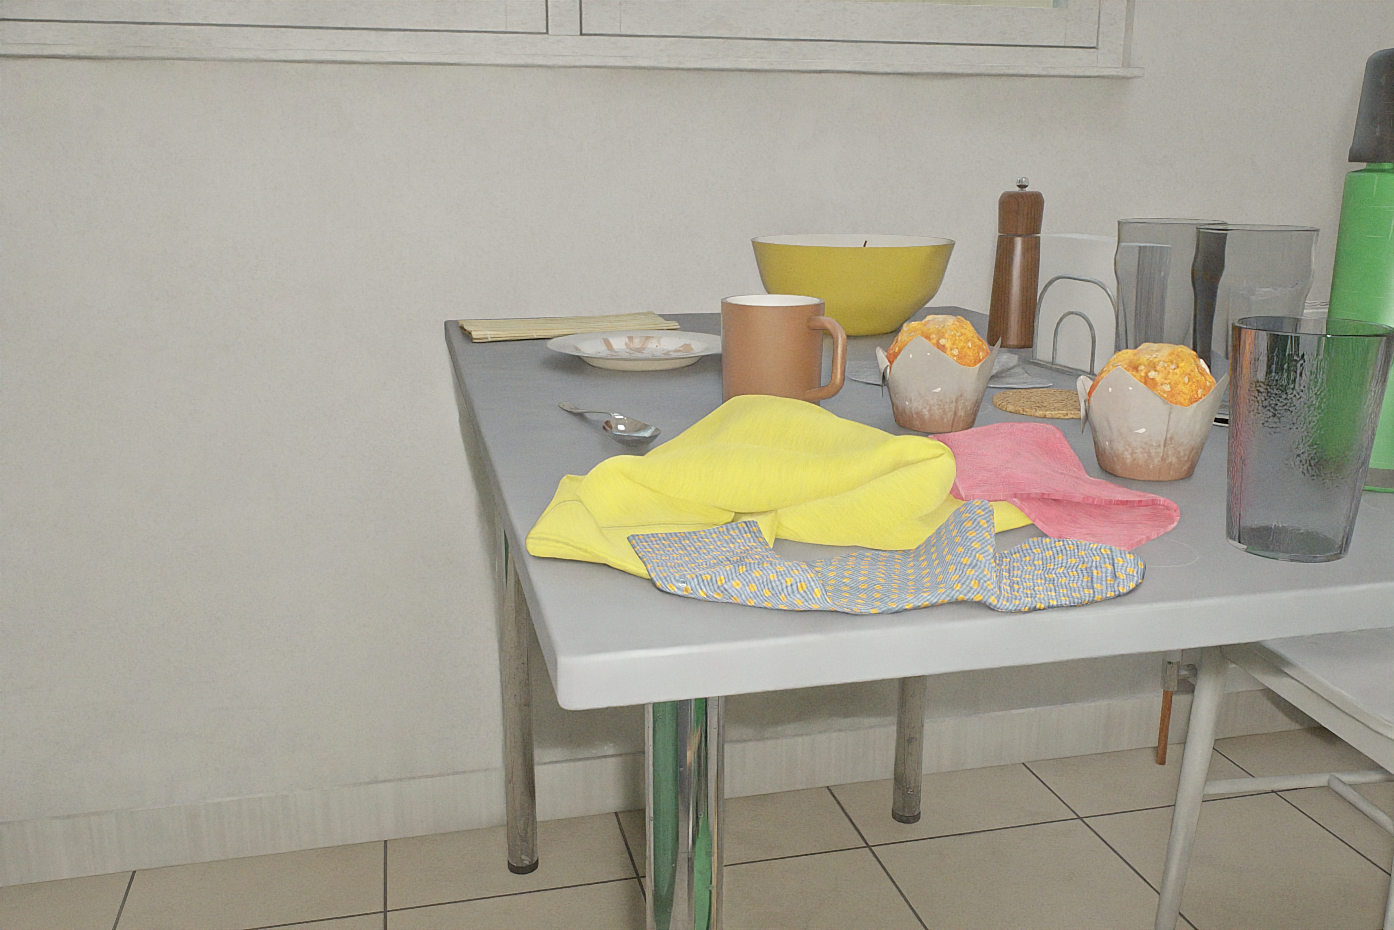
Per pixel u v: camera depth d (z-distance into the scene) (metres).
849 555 0.626
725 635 0.531
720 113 1.613
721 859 0.615
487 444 0.883
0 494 1.515
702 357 1.261
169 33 1.457
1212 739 1.449
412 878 1.642
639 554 0.613
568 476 0.700
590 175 1.593
